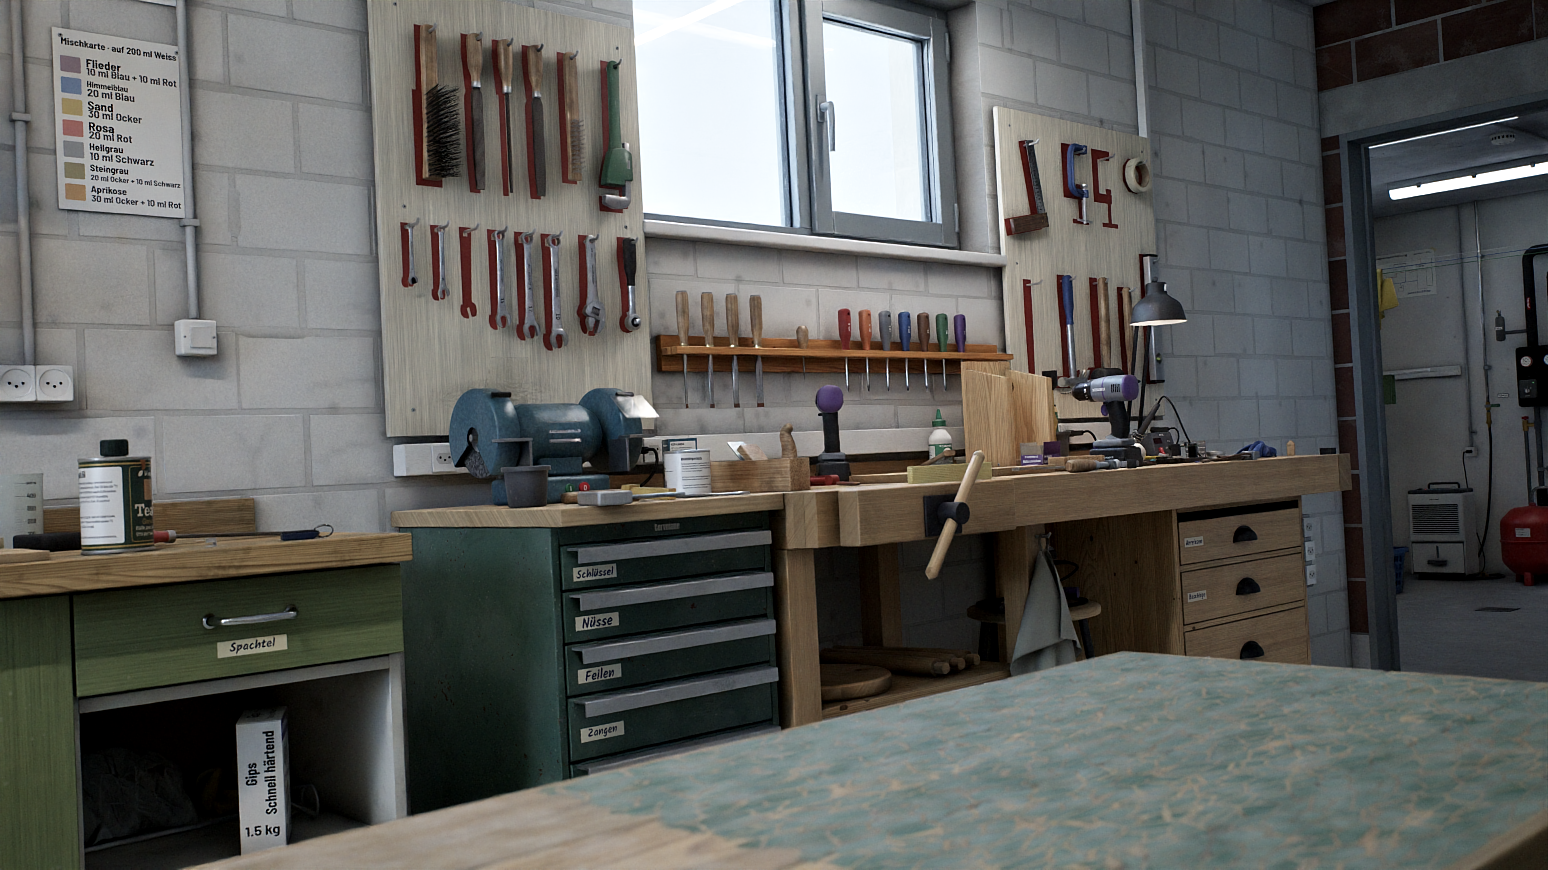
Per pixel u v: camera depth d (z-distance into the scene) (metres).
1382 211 8.978
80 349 2.298
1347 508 5.212
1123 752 0.785
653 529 2.369
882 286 3.598
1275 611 3.673
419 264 2.680
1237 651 3.531
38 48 2.277
